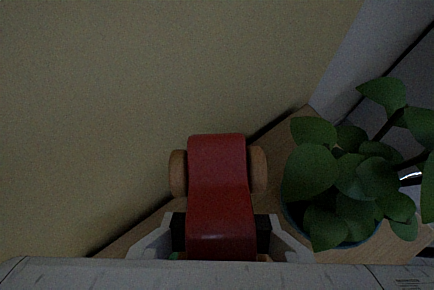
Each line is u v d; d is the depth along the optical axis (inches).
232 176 6.02
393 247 15.87
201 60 8.29
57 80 5.68
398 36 23.21
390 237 16.07
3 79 4.95
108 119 7.80
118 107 7.64
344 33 14.24
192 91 9.44
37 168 7.60
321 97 23.87
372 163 8.28
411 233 9.64
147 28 6.04
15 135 6.17
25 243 10.94
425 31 29.86
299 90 17.71
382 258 15.72
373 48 21.07
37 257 4.34
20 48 4.70
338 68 19.36
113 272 4.02
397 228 9.44
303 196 7.08
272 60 11.44
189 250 5.09
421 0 18.42
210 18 7.04
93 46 5.56
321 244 9.80
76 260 4.27
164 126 10.23
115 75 6.59
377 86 7.75
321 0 9.89
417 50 30.29
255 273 4.02
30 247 11.55
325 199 10.74
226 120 13.82
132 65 6.67
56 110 6.33
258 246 5.72
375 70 30.22
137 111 8.37
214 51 8.33
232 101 12.32
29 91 5.48
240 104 13.23
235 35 8.33
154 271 4.04
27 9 4.29
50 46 5.00
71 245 14.57
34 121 6.19
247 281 3.89
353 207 8.76
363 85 8.01
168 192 18.00
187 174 6.50
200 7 6.51
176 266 4.15
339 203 8.89
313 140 7.91
